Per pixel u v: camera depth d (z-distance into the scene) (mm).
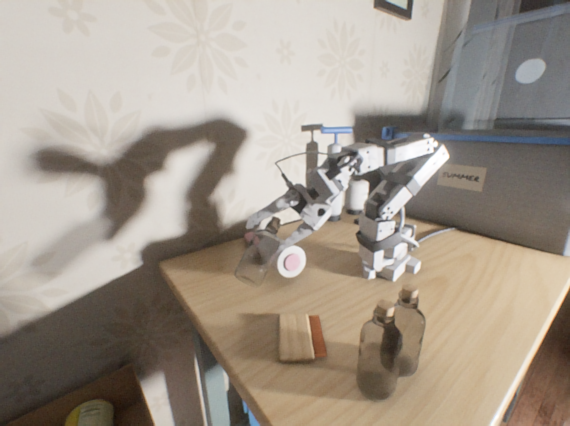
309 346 320
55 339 483
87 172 451
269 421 249
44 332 470
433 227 694
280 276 482
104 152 459
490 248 577
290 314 373
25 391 475
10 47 366
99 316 518
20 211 413
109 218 487
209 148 568
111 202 483
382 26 792
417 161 424
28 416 458
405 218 760
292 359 307
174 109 508
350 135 825
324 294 431
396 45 852
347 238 635
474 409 257
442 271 492
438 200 703
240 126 598
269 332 354
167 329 613
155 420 653
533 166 544
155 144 503
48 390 496
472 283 455
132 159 486
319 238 637
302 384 284
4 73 368
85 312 502
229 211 634
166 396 655
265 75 604
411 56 913
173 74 493
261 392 276
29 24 371
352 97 790
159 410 653
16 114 385
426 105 1049
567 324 1421
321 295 428
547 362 1201
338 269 503
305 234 384
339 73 736
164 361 628
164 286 583
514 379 287
